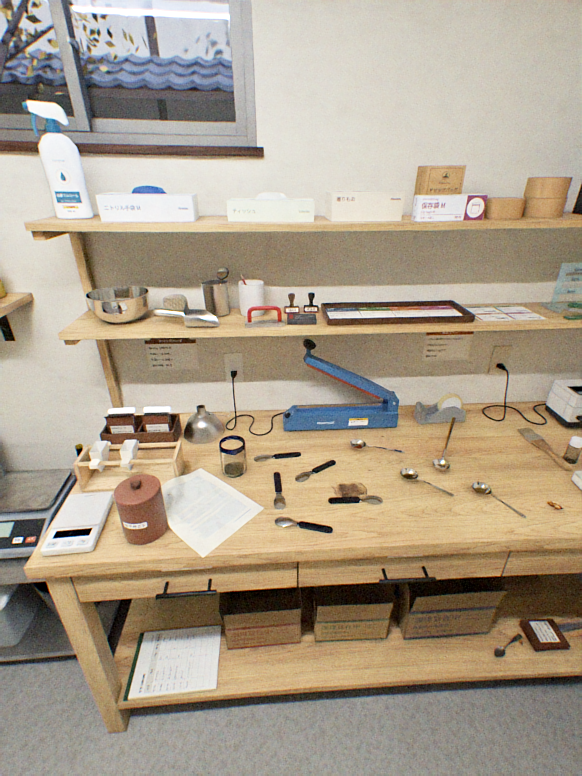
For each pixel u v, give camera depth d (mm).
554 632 1519
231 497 1191
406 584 1417
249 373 1558
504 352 1586
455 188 1161
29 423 1594
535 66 1170
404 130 1217
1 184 1213
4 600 1463
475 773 1326
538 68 1173
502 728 1429
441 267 1417
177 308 1279
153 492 1008
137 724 1433
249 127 1210
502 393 1683
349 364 1570
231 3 1117
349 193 1090
